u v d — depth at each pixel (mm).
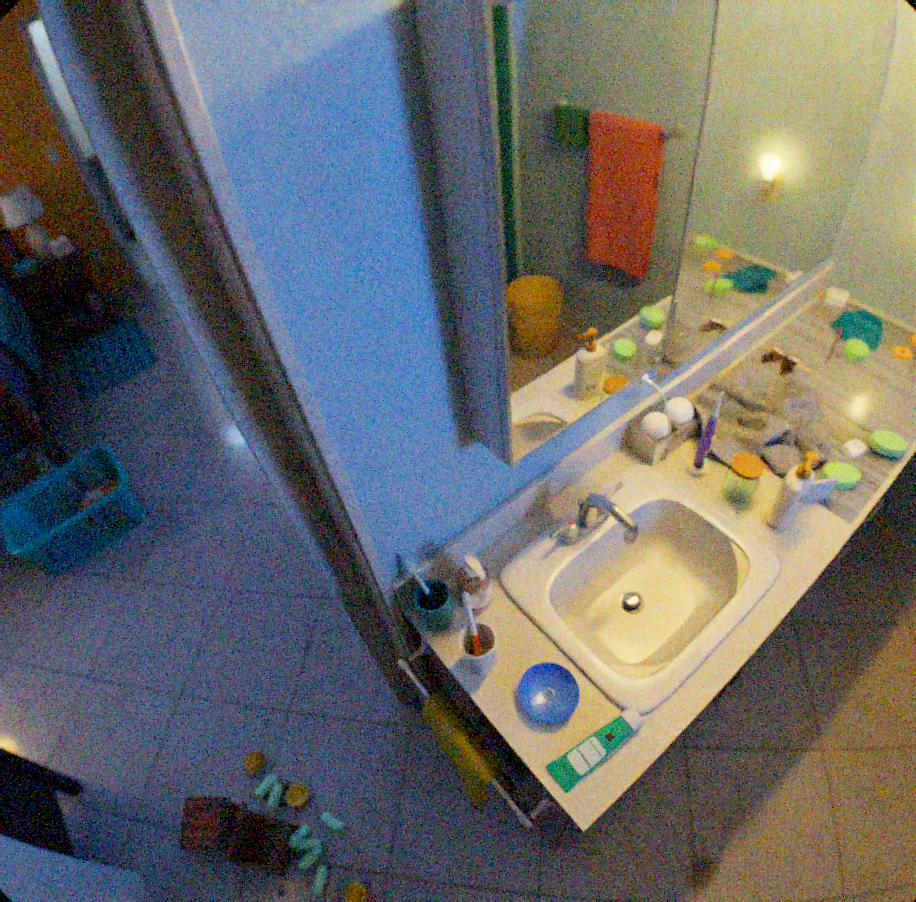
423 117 603
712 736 1679
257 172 526
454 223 684
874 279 1666
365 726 1822
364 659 1986
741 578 1134
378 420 829
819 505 1232
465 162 601
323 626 2091
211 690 1952
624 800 1587
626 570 1331
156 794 1708
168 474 2743
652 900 1395
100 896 1259
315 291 644
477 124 551
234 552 2371
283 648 2044
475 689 1040
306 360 689
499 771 1015
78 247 3744
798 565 1137
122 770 1767
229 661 2026
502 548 1248
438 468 995
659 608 1259
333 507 946
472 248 682
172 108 446
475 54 499
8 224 3180
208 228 570
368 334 728
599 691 1013
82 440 3008
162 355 3502
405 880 1498
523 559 1209
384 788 1682
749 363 1588
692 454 1377
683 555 1322
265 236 569
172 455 2836
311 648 2034
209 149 474
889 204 1505
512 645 1092
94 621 2191
